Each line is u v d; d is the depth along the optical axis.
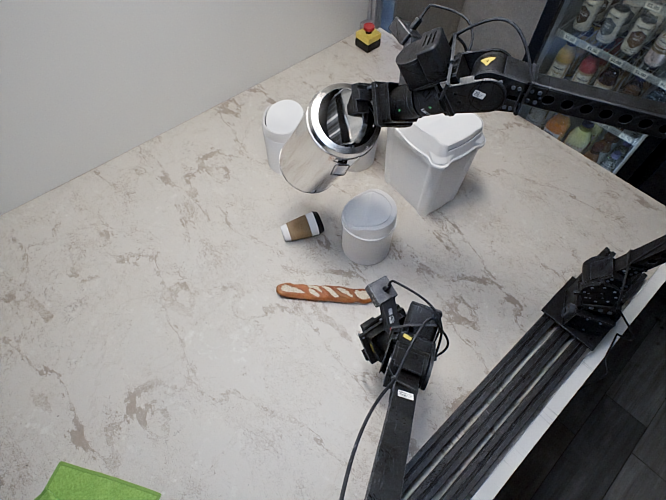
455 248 1.202
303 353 1.034
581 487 1.674
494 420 0.938
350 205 1.089
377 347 0.850
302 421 0.954
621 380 1.893
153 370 1.003
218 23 1.287
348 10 1.614
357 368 1.019
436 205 1.243
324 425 0.951
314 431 0.944
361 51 1.654
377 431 0.948
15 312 1.068
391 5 2.135
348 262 1.168
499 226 1.245
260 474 0.899
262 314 1.083
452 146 1.031
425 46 0.627
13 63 1.007
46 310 1.073
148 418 0.949
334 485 0.892
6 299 1.086
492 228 1.241
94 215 1.224
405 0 2.157
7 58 0.993
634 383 1.888
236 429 0.942
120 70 1.180
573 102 0.629
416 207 1.255
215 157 1.352
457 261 1.180
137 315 1.072
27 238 1.179
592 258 0.951
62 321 1.059
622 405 1.838
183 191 1.278
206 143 1.382
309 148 0.818
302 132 0.818
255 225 1.223
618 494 1.667
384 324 0.814
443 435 0.924
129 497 0.871
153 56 1.217
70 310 1.075
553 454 1.731
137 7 1.108
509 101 0.642
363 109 0.736
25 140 1.130
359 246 1.088
